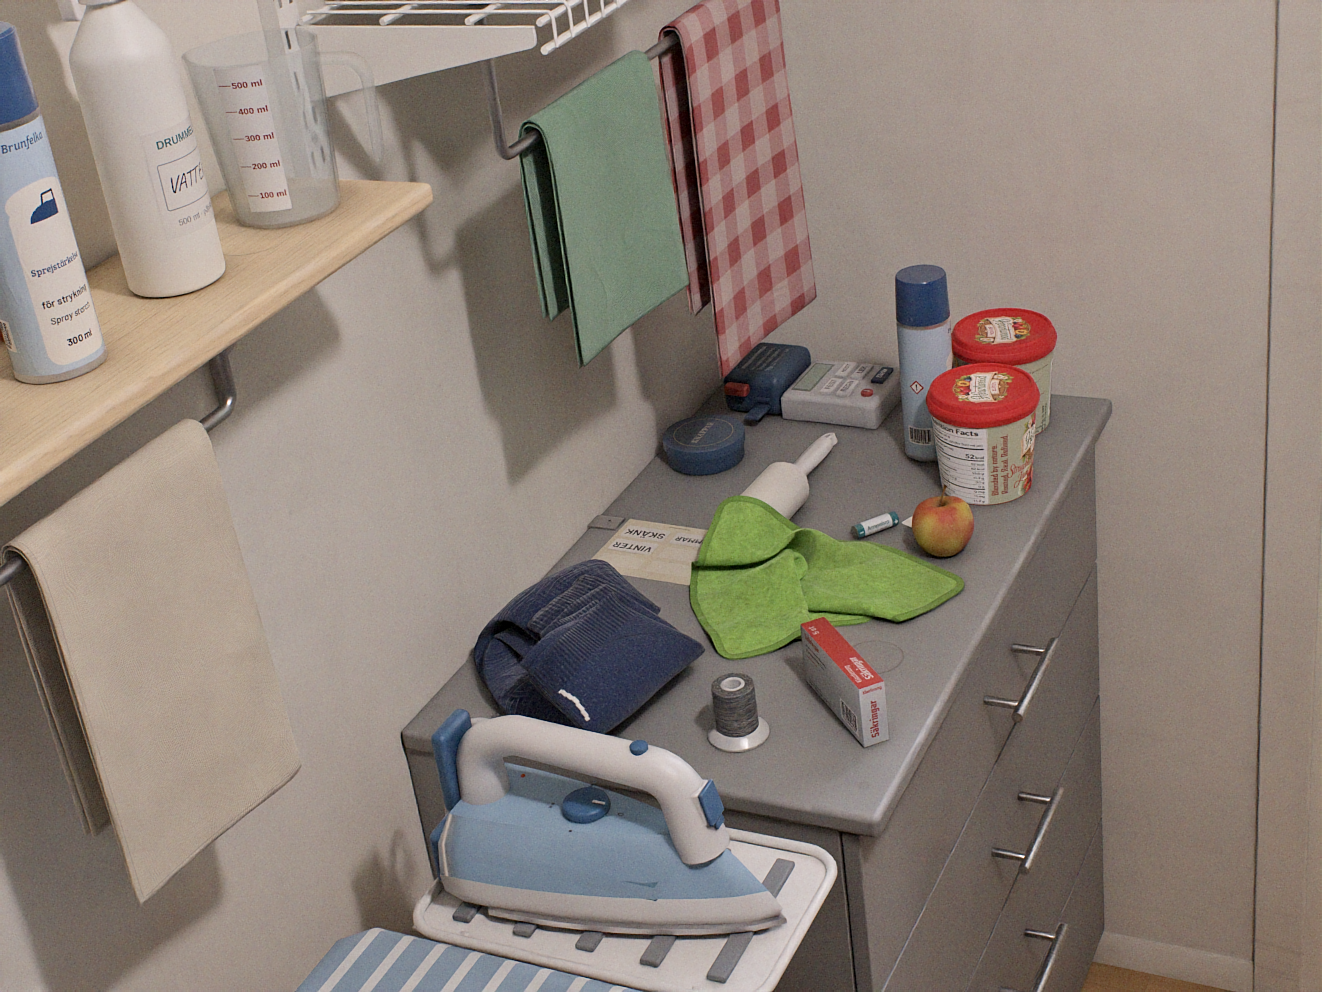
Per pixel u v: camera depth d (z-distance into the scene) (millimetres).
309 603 1629
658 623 1749
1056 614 2123
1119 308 2163
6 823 1336
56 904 1389
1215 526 2239
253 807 1361
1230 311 2109
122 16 1206
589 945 1478
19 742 1339
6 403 1155
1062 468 2044
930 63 2123
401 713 1775
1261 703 2310
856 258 2276
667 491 2109
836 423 2196
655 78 2103
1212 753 2387
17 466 1079
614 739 1462
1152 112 2042
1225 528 2235
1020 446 1968
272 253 1328
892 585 1874
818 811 1594
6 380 1186
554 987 1419
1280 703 2298
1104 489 2279
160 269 1264
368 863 1751
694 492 2099
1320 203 1999
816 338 2351
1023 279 2196
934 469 2077
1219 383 2154
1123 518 2286
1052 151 2110
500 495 1896
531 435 1939
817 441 2096
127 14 1208
